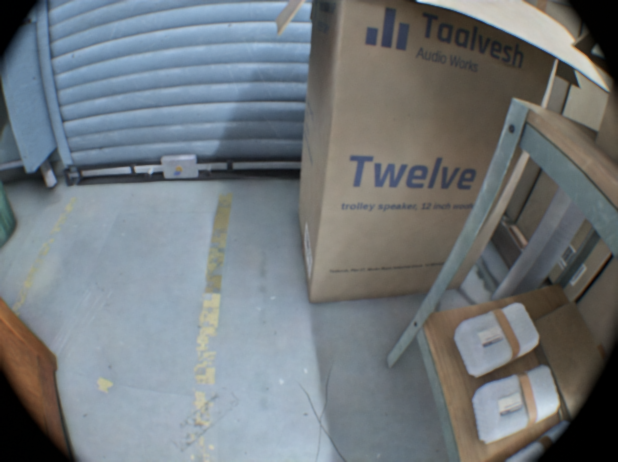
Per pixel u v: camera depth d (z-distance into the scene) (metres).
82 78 0.858
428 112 0.467
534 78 0.416
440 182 0.564
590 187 0.172
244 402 0.559
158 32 0.825
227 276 0.828
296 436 0.506
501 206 0.625
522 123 0.257
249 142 1.138
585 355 0.367
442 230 0.653
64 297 0.682
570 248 0.601
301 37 0.905
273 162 1.182
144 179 1.146
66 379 0.495
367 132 0.486
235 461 0.447
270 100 1.049
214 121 1.069
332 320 0.742
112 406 0.484
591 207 0.172
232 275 0.833
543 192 0.721
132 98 0.960
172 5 0.774
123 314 0.686
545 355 0.395
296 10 0.359
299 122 1.109
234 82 0.991
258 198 1.107
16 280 0.675
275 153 1.179
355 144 0.499
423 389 0.590
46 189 1.078
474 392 0.388
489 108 0.462
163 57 0.884
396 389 0.595
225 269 0.847
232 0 0.801
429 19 0.362
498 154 0.307
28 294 0.651
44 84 0.805
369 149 0.507
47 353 0.489
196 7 0.799
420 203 0.594
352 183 0.550
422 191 0.575
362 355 0.667
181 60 0.904
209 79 0.967
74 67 0.821
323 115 0.538
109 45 0.807
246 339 0.684
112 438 0.421
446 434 0.358
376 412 0.551
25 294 0.647
